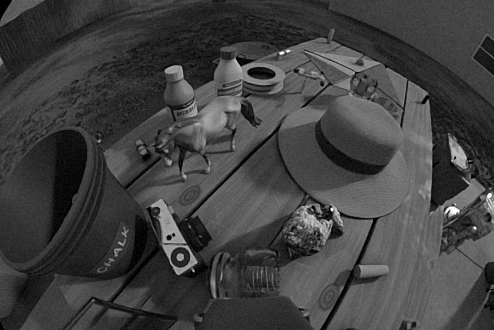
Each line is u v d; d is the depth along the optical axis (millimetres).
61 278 178
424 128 593
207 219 307
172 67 300
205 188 339
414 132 559
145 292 219
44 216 155
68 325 72
